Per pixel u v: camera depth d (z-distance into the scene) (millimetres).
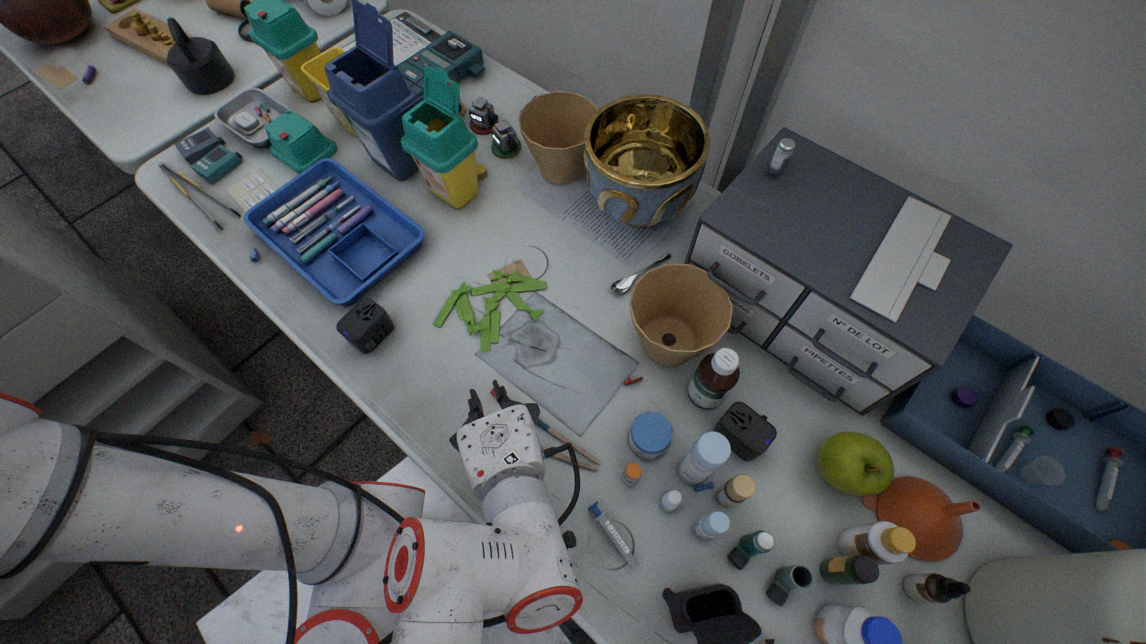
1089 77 637
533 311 911
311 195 1037
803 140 813
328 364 876
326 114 1155
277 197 1015
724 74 996
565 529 749
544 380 854
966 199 837
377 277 919
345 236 961
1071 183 727
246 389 1593
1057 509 683
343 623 580
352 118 927
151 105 1180
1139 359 834
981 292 681
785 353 836
